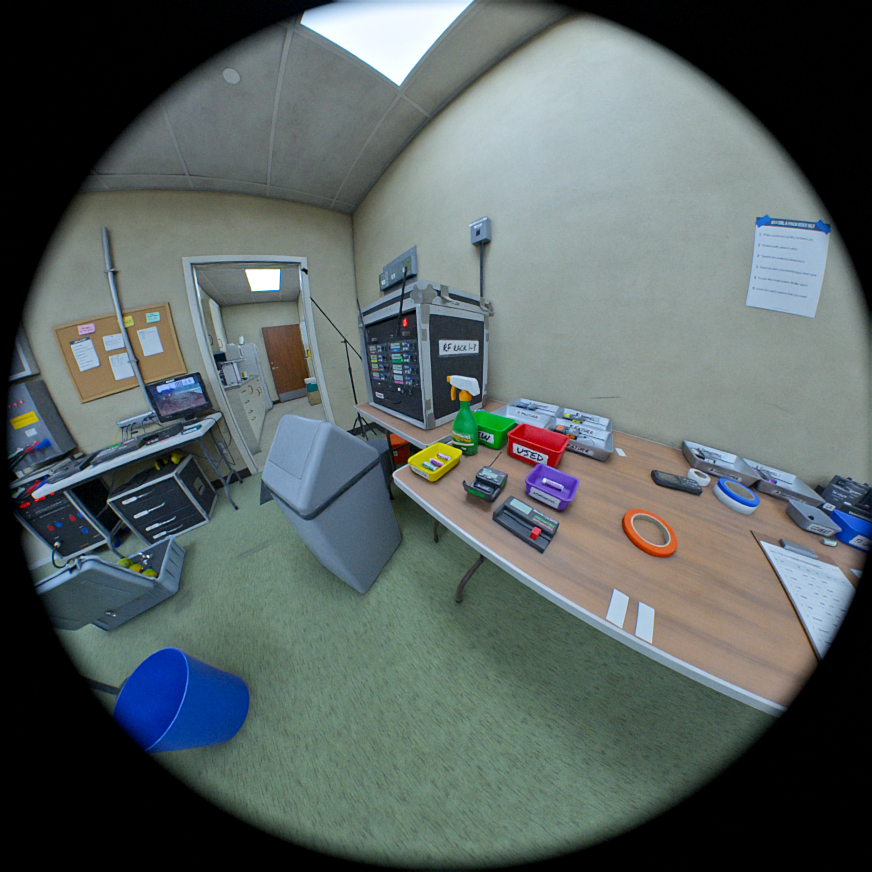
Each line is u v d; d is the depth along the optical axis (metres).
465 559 0.910
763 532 0.153
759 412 0.268
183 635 0.326
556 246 0.569
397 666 0.470
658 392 0.508
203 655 0.305
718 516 0.228
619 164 0.284
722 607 0.105
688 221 0.249
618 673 0.347
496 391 1.039
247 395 2.019
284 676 0.361
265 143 0.439
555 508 0.342
